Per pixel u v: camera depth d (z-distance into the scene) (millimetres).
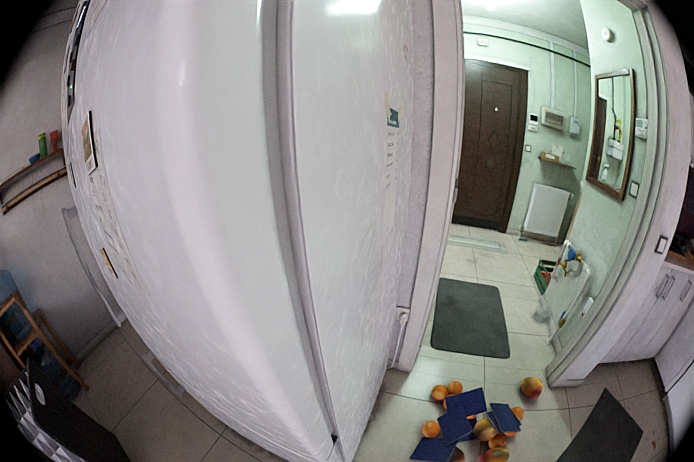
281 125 115
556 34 1187
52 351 434
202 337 121
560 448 524
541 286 1626
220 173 75
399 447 781
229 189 81
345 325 258
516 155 2181
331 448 305
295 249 152
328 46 120
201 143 65
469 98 2118
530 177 2230
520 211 2454
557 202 2097
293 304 161
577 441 500
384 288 489
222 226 81
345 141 177
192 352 161
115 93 57
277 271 121
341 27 128
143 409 736
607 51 442
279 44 92
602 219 843
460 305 1598
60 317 679
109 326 1132
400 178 468
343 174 185
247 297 100
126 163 73
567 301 1125
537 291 1646
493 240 2475
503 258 2139
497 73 1847
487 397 945
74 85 83
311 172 137
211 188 73
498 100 1997
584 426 553
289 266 150
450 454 622
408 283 905
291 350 145
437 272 818
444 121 591
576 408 682
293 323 146
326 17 107
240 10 54
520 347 1192
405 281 906
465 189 2621
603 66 545
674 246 397
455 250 2305
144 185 72
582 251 1042
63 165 659
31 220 447
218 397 251
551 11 841
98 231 173
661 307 470
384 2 202
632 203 568
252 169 91
